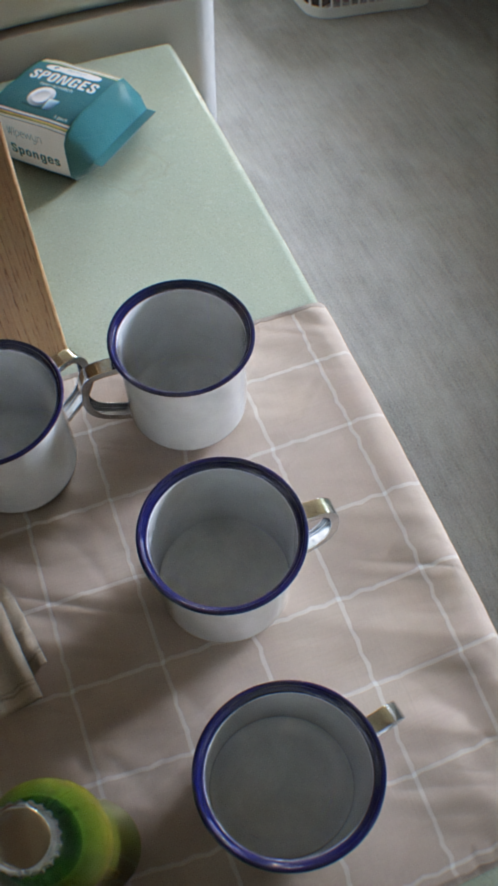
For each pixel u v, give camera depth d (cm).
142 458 50.9
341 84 195.0
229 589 46.2
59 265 59.9
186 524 46.6
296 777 40.6
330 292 157.3
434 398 144.1
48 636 44.8
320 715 38.7
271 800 40.0
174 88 71.9
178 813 39.8
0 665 43.3
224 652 44.4
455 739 41.7
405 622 45.2
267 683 35.6
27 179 65.2
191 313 50.4
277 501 42.3
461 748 41.4
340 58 201.6
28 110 61.1
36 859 24.4
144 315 49.1
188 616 40.7
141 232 61.6
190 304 49.6
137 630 45.1
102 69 73.8
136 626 45.2
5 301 47.2
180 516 45.1
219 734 36.3
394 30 210.1
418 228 167.0
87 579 46.6
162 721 42.4
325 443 51.5
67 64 64.7
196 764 33.7
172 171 65.4
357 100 191.3
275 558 47.1
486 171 177.5
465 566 127.1
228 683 43.5
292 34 208.0
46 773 40.8
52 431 44.2
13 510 47.6
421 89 194.5
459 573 46.7
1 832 24.8
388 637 44.8
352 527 48.4
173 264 59.8
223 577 46.6
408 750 41.4
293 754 41.2
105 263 59.9
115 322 46.7
